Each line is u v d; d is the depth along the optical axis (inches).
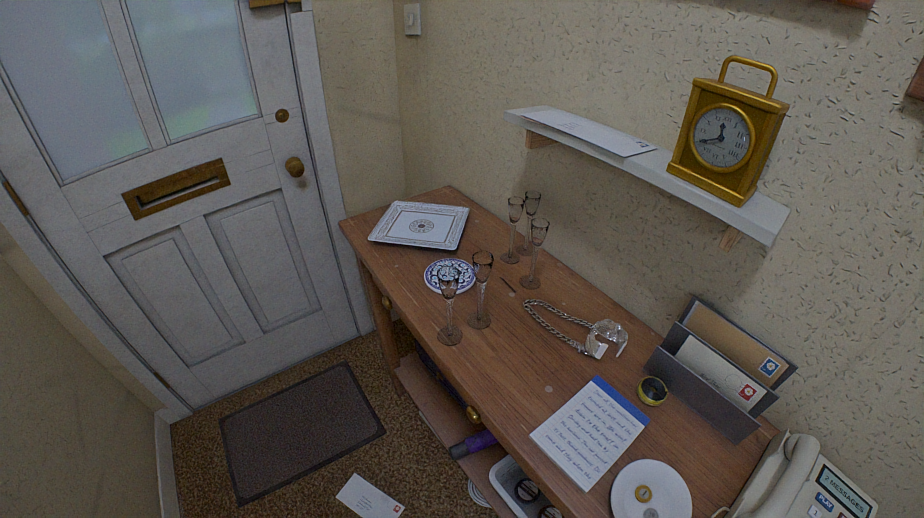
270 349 50.43
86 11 17.52
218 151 31.90
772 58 10.78
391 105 41.55
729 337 16.63
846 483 10.71
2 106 16.01
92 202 25.25
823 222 11.44
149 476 32.19
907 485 9.38
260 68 30.03
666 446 15.70
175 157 29.17
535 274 26.71
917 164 7.49
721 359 16.18
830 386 12.68
